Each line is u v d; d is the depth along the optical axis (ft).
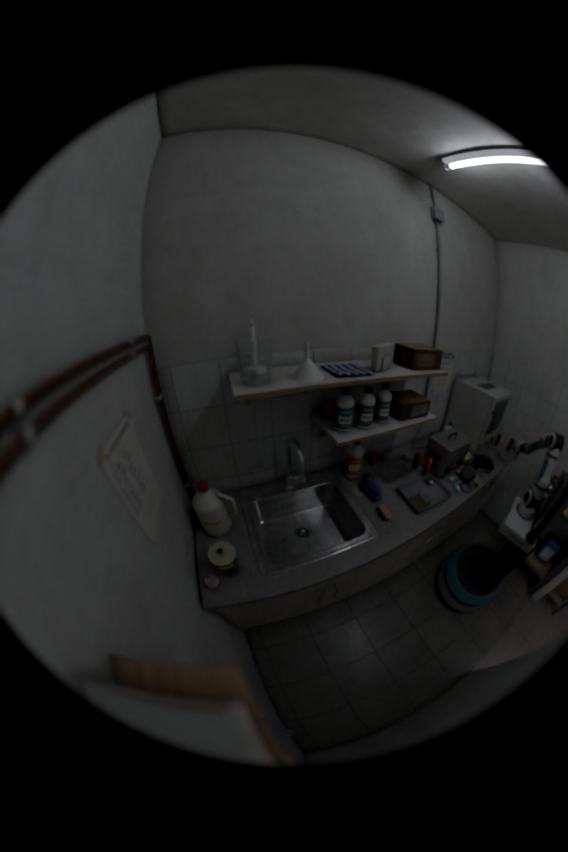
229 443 3.297
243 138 1.200
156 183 1.275
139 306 1.923
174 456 2.939
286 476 3.640
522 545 1.943
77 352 0.849
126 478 1.336
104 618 0.449
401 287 3.071
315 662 2.562
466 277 3.391
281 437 3.562
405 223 2.518
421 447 4.625
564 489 1.373
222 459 3.376
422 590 3.832
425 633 2.706
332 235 2.393
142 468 1.695
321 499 3.968
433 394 4.458
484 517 5.393
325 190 2.001
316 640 3.088
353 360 3.343
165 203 1.512
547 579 1.796
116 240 1.059
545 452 3.384
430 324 3.601
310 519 3.746
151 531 1.490
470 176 1.188
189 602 1.594
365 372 2.613
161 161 1.062
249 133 1.153
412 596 3.754
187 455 3.139
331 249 2.494
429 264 3.009
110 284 1.168
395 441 4.636
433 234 2.724
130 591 0.809
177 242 1.863
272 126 1.073
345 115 0.729
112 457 1.192
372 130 0.974
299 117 0.865
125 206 0.963
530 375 3.728
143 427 1.926
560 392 2.790
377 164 1.814
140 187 1.060
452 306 3.599
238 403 3.072
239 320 2.594
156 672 0.310
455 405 4.615
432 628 2.765
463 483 3.455
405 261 2.867
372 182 2.022
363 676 2.065
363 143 1.371
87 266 0.772
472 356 4.500
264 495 3.579
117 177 0.567
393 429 3.046
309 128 1.135
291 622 3.539
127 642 0.466
